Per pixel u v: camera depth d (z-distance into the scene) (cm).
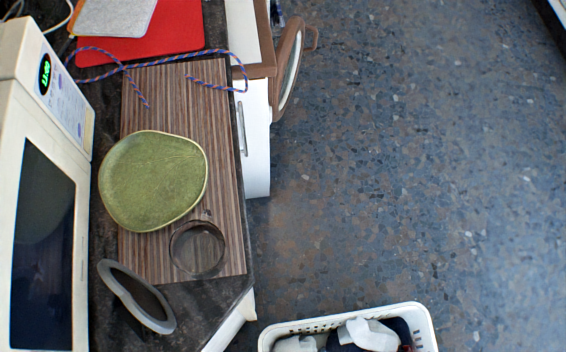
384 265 158.7
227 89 81.7
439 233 165.0
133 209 69.9
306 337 135.9
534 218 169.2
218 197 72.5
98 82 82.2
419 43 207.6
